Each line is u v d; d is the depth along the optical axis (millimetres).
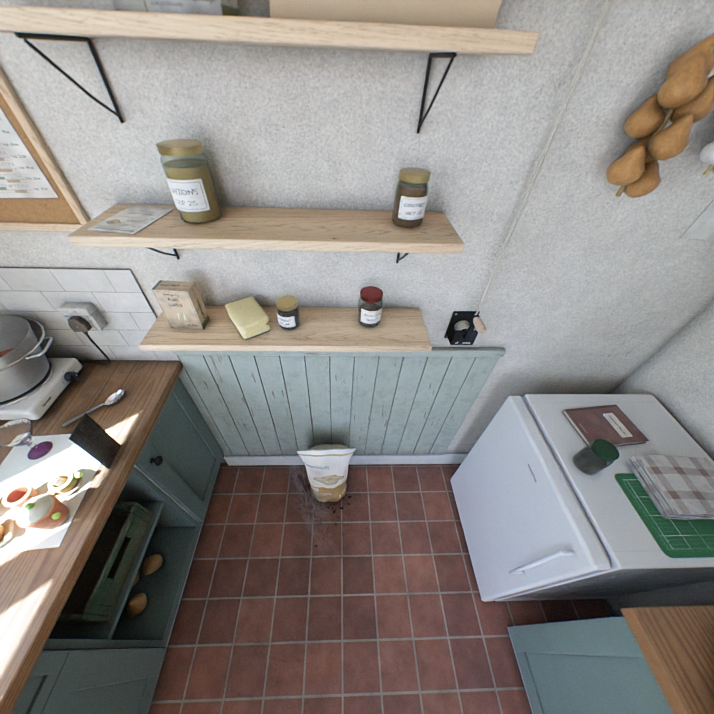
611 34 538
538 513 947
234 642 1230
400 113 612
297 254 828
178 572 1254
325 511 1594
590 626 795
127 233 604
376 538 1512
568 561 823
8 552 679
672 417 1063
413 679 1173
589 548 769
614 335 1081
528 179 705
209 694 1129
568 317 1015
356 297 936
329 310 943
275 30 386
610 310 997
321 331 870
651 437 1002
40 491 773
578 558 789
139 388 1016
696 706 548
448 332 1045
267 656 1205
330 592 1354
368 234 641
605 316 1015
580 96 599
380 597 1348
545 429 1012
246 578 1381
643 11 519
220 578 1378
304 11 437
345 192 717
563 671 898
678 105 544
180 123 615
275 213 708
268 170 680
